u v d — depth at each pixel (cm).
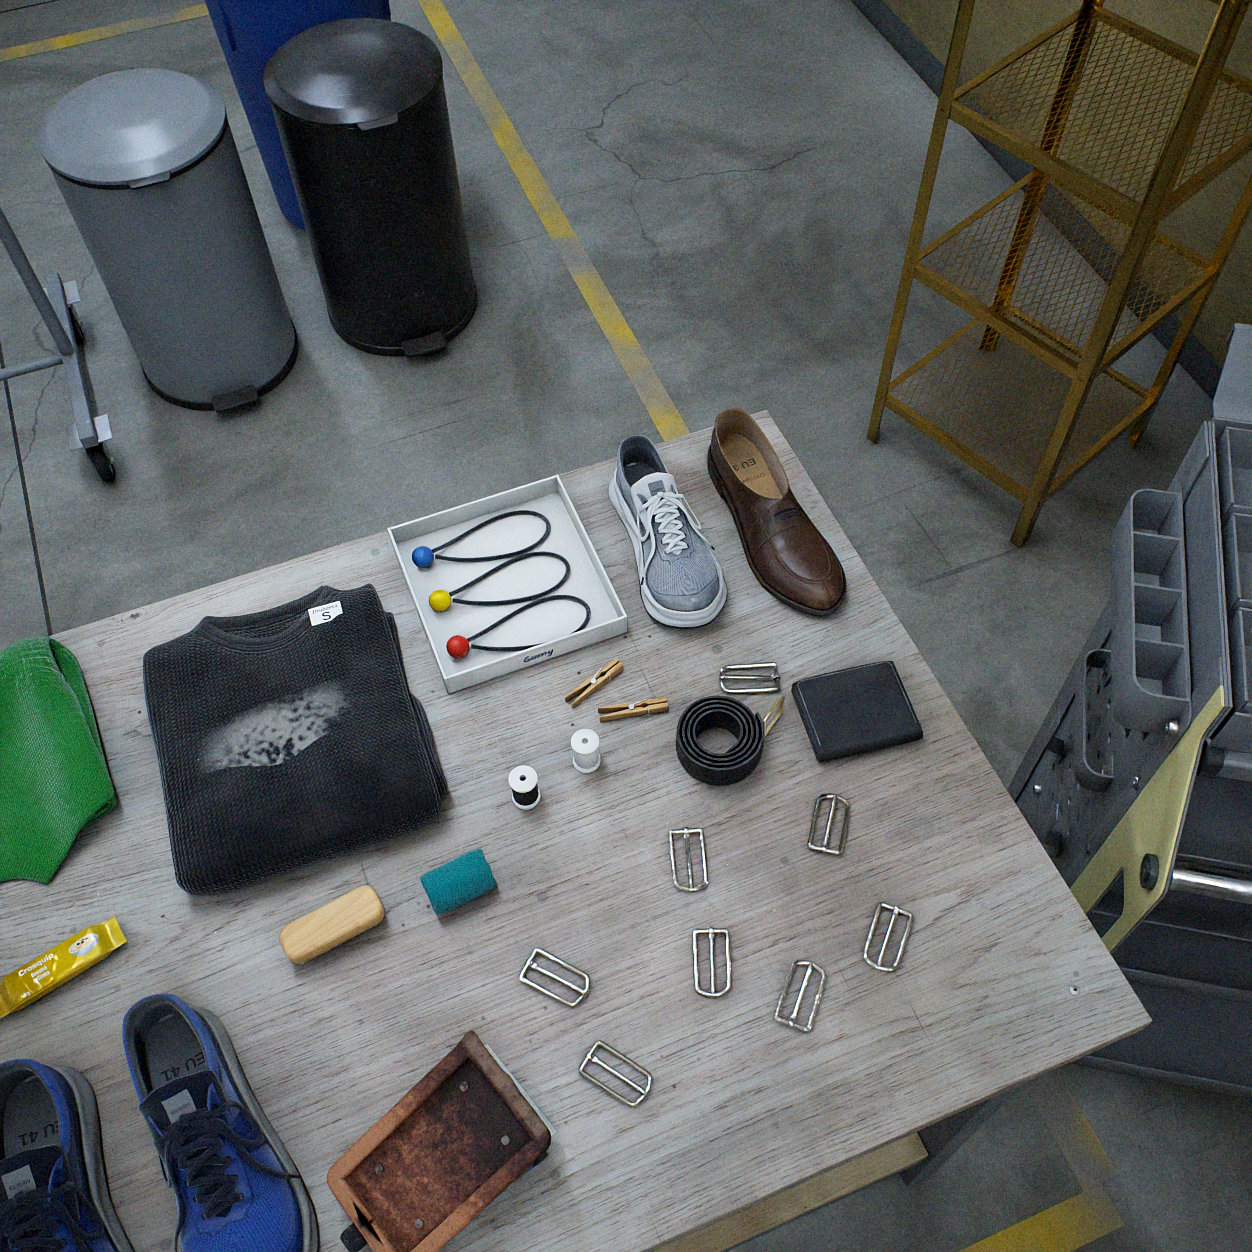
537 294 290.3
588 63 340.0
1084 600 241.1
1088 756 154.6
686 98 330.7
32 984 113.6
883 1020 112.6
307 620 134.6
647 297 289.2
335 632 132.2
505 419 269.0
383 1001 114.2
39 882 121.0
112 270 242.5
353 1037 112.5
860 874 120.3
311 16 254.4
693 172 313.8
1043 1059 110.6
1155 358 276.2
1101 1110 189.8
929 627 238.2
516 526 143.7
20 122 329.2
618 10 353.8
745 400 271.0
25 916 119.2
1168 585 130.2
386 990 114.8
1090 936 116.6
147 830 123.9
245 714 126.6
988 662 233.7
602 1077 110.3
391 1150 103.1
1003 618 239.1
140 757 128.4
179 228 234.0
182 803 120.0
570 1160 106.5
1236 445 130.0
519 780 121.5
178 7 357.8
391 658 130.5
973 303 219.5
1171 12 245.2
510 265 295.9
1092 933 116.8
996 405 269.2
